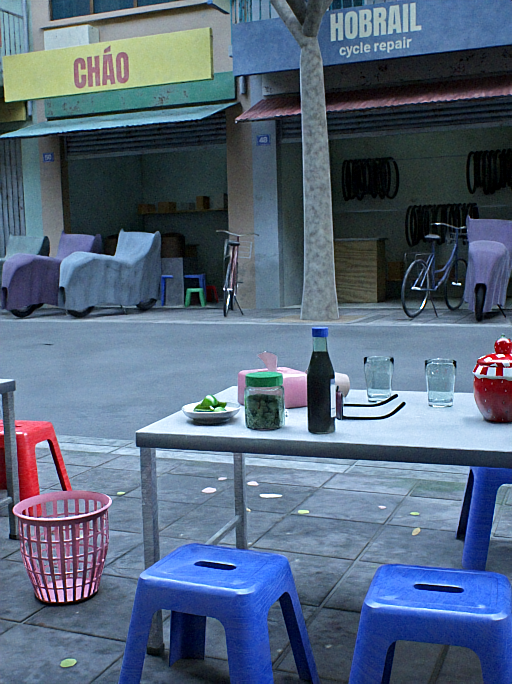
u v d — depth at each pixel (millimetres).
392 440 1504
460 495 2702
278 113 10206
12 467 2364
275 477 2971
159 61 10653
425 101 9432
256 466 3121
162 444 1614
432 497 2690
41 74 11359
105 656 1682
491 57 9888
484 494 2081
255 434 1581
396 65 10327
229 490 2818
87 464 3222
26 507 2013
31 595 1994
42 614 1887
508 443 1459
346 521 2472
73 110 12196
